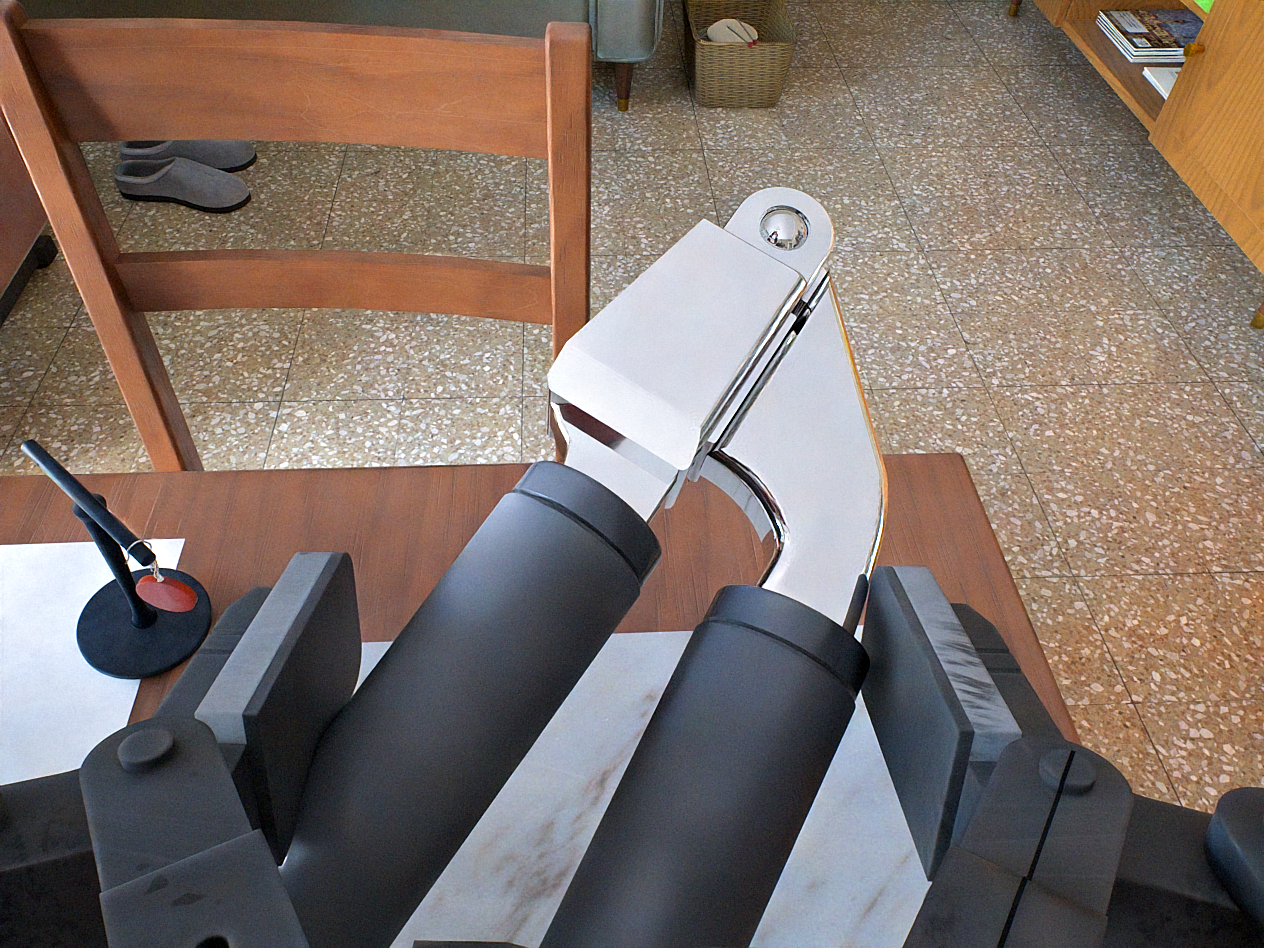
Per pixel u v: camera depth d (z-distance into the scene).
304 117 0.642
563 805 0.347
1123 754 1.193
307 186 2.017
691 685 0.127
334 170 2.062
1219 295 1.835
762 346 0.144
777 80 2.240
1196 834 0.095
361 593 0.409
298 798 0.116
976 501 0.453
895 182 2.085
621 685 0.381
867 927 0.322
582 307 0.711
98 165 2.049
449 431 1.542
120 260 0.707
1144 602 1.349
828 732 0.125
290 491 0.446
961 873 0.077
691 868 0.115
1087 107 2.333
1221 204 1.735
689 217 1.976
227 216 1.935
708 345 0.143
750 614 0.129
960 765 0.103
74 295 1.751
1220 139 1.731
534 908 0.323
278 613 0.118
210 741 0.096
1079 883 0.083
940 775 0.107
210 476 0.452
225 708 0.102
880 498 0.141
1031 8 2.722
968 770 0.103
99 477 0.449
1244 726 1.224
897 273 1.861
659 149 2.157
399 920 0.117
